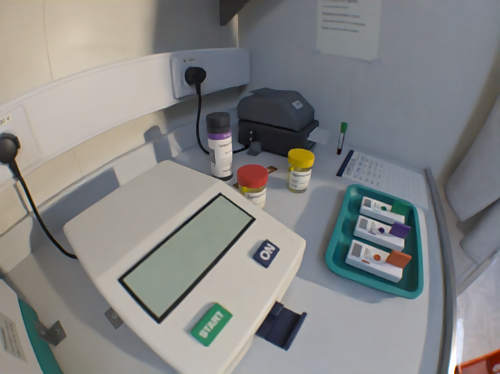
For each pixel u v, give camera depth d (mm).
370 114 470
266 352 165
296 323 164
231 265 172
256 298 157
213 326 129
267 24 487
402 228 241
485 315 625
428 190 365
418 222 266
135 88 315
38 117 189
